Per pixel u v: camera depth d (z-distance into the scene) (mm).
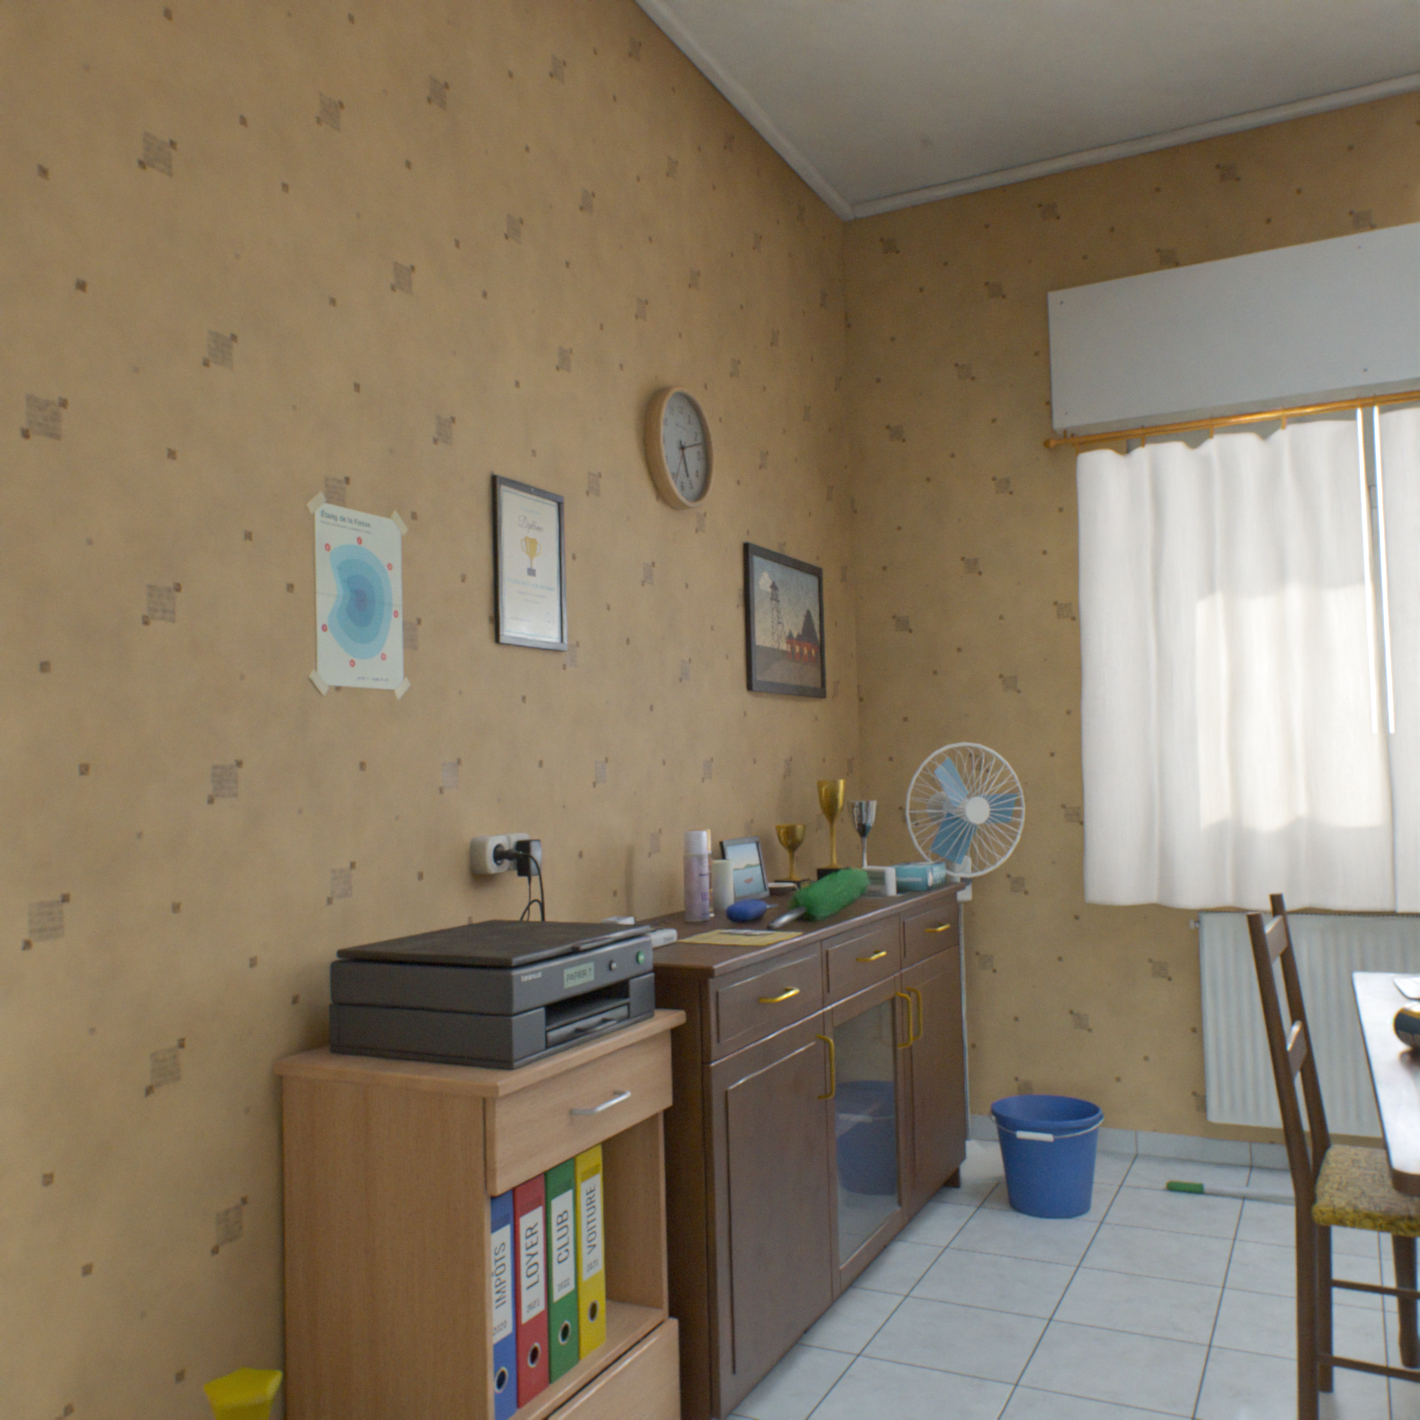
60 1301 1610
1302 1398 2121
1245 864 3658
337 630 2105
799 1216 2538
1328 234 3735
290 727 2003
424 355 2341
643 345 3092
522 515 2586
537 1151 1856
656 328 3156
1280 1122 3649
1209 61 3519
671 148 3272
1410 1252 2497
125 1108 1706
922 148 3971
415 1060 1895
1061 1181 3355
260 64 2007
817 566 4063
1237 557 3620
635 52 3121
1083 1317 2765
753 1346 2324
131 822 1734
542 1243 1941
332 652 2092
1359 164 3703
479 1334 1769
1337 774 3529
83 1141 1648
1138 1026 3911
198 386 1870
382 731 2194
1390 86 3629
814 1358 2607
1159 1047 3883
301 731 2024
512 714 2539
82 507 1688
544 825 2623
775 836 3673
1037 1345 2638
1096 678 3818
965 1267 3058
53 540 1647
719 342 3480
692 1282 2235
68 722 1655
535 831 2593
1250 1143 3763
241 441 1939
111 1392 1669
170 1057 1774
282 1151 1950
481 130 2531
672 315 3237
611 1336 2108
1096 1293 2888
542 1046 1884
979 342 4189
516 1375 1876
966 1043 3861
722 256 3522
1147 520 3793
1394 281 3477
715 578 3394
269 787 1959
